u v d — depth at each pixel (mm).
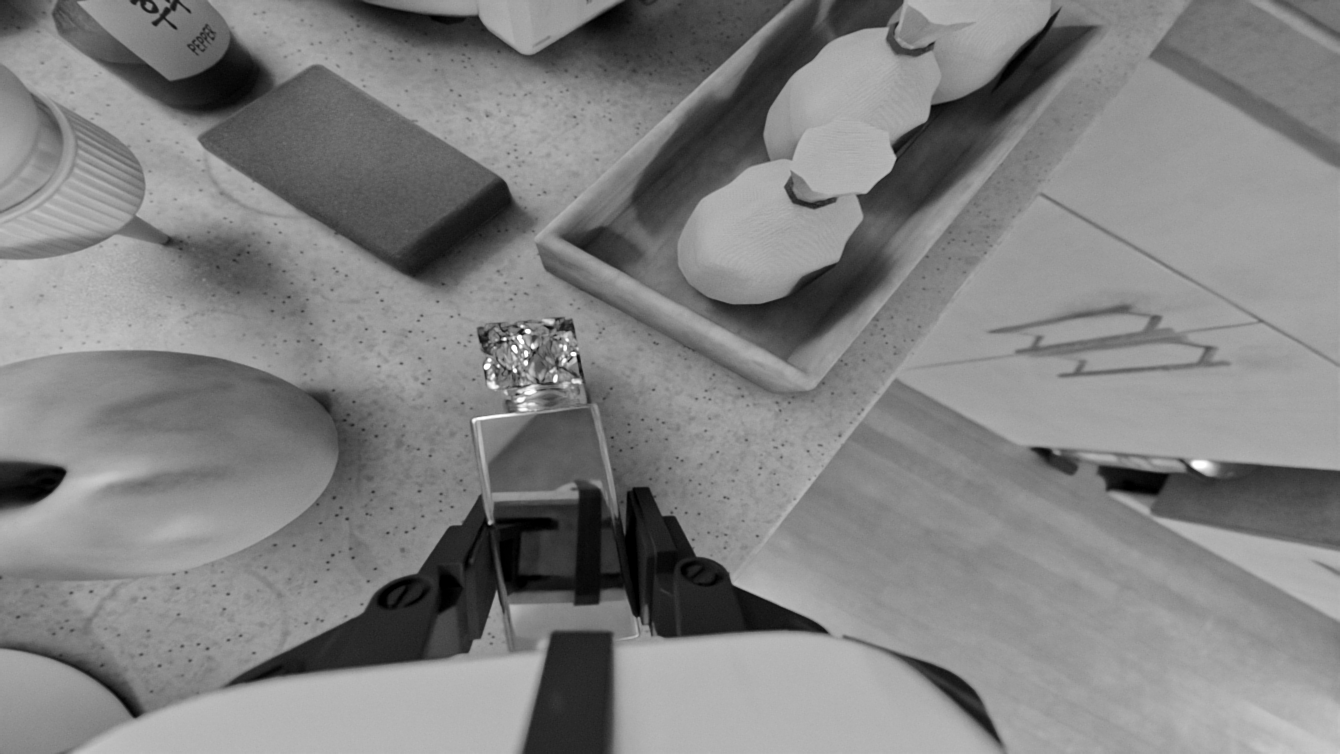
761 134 178
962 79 166
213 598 138
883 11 195
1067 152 203
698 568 84
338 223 142
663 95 182
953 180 174
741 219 124
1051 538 1090
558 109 176
